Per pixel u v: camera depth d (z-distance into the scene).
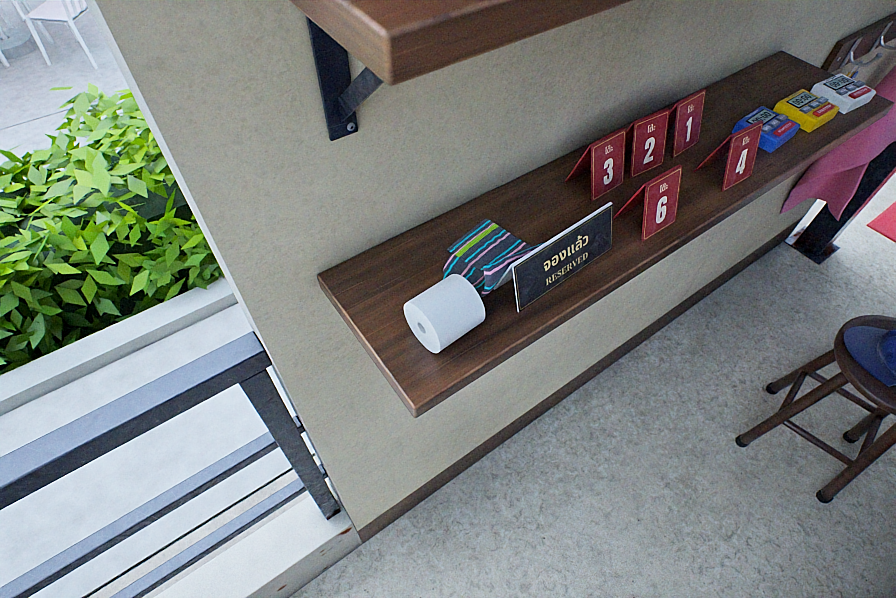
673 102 0.794
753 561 1.403
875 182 1.803
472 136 0.573
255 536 1.217
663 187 0.581
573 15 0.256
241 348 0.671
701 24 0.696
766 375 1.757
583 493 1.506
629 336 1.648
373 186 0.534
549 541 1.425
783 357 1.802
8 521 1.437
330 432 0.849
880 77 1.381
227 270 0.511
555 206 0.642
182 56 0.347
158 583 0.947
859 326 1.287
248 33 0.362
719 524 1.460
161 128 0.370
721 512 1.480
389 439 1.022
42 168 1.850
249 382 0.696
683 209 0.642
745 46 0.812
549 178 0.674
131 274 1.817
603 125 0.719
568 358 1.398
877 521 1.472
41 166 1.854
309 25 0.379
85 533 1.422
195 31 0.342
